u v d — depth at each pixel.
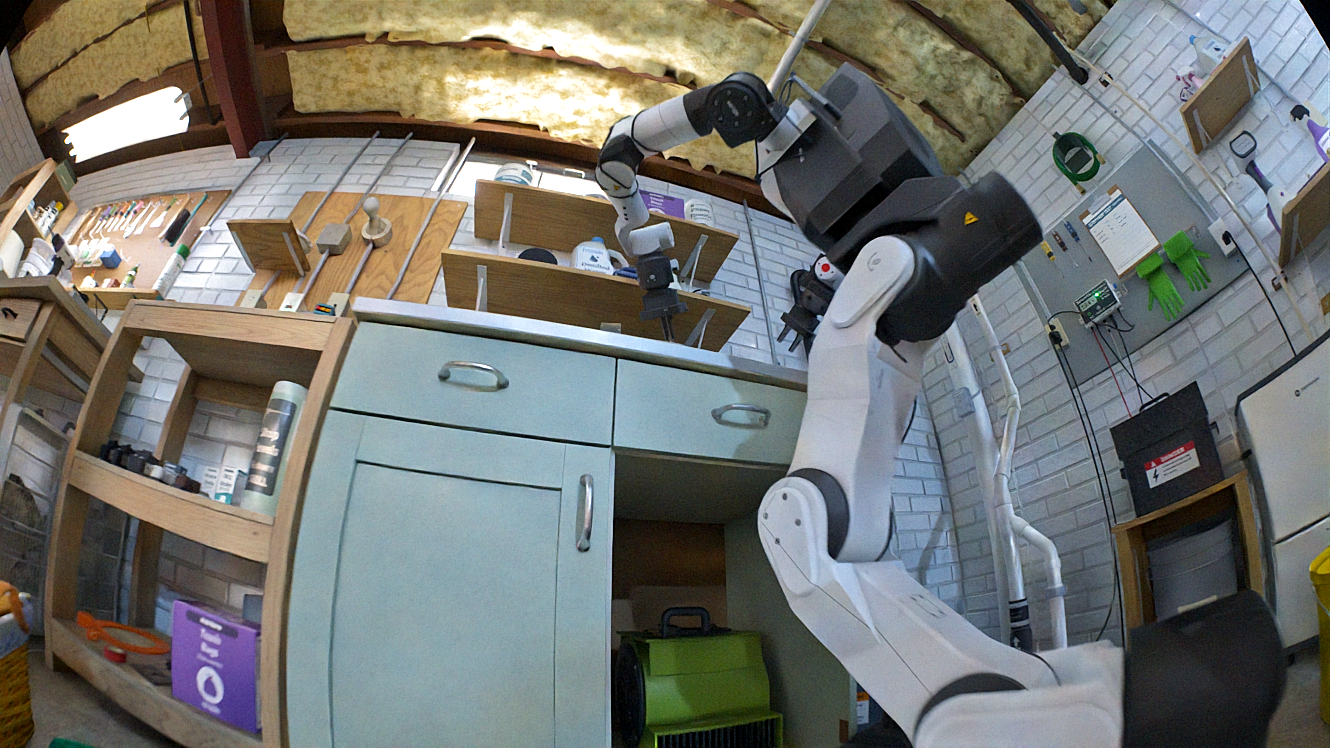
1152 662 0.145
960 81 1.187
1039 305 1.237
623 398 0.693
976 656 0.309
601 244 1.291
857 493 0.496
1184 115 0.367
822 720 0.659
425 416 0.570
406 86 1.240
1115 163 0.805
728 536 1.179
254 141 1.155
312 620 0.396
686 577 1.116
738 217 1.911
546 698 0.476
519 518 0.569
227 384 0.809
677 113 0.630
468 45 1.161
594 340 0.694
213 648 0.366
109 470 0.332
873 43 1.164
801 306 1.156
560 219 1.321
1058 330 1.118
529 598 0.528
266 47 0.818
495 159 1.653
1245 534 0.289
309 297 1.036
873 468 0.516
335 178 1.264
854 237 0.548
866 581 0.438
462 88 1.311
